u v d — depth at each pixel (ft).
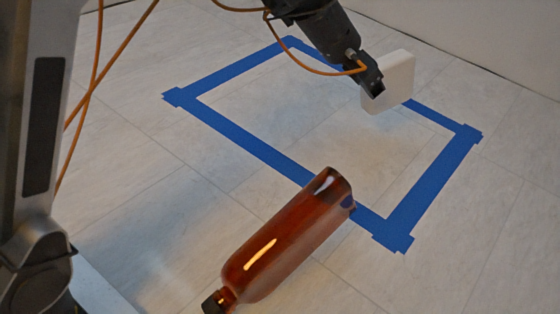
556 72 3.115
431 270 1.883
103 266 1.663
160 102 2.481
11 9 0.785
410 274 1.851
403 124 2.683
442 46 3.553
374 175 2.289
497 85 3.254
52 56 0.864
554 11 2.953
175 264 1.717
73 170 2.001
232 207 1.979
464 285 1.850
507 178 2.439
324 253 1.865
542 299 1.857
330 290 1.734
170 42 3.002
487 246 2.036
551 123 2.960
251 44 3.155
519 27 3.145
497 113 2.951
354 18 3.785
